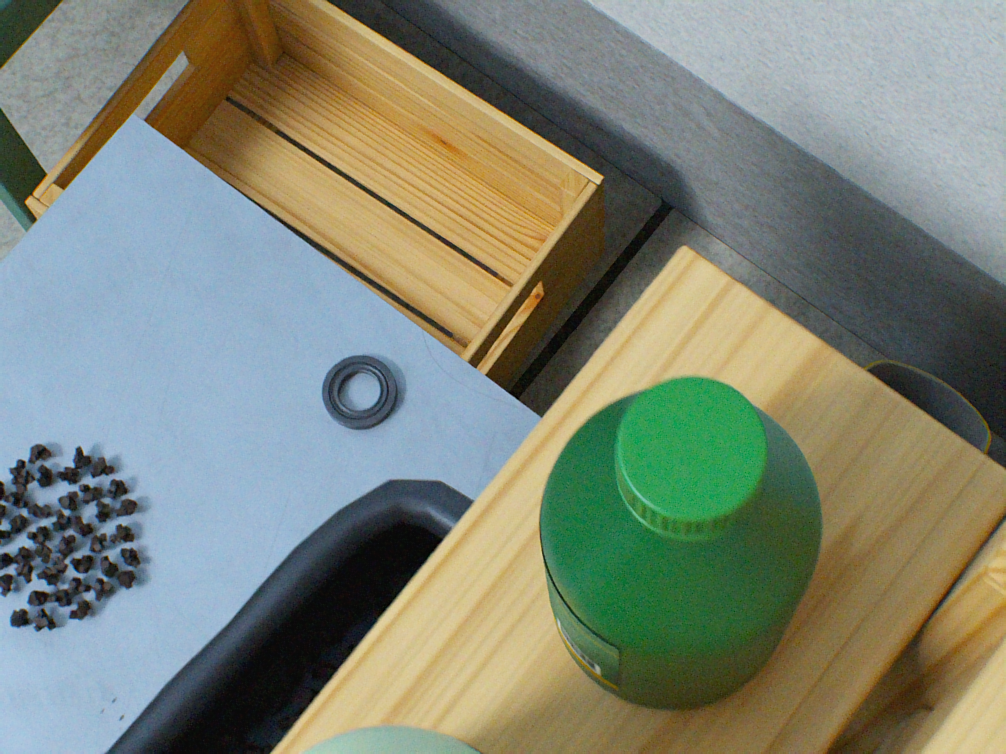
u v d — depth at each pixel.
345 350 1.022
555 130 1.935
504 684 0.579
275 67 1.960
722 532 0.434
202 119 1.940
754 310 0.606
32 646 0.989
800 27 1.424
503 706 0.577
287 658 0.828
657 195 1.909
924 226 1.561
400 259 1.895
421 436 1.006
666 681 0.515
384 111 1.922
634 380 0.602
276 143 1.937
